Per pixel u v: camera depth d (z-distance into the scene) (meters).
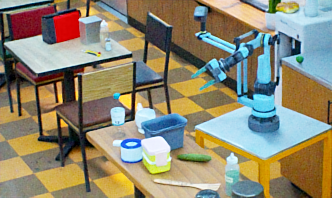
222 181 4.036
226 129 4.481
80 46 6.298
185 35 7.957
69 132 6.518
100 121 5.852
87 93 5.658
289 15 5.785
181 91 7.413
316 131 4.424
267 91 4.370
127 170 4.165
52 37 6.344
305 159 5.535
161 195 3.939
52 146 6.554
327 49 5.644
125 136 4.499
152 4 8.436
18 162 6.338
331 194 5.361
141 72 6.570
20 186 6.014
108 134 4.527
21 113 7.064
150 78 6.456
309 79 5.304
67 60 6.052
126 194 5.863
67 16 6.377
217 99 7.235
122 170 4.209
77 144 6.543
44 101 7.323
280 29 5.862
